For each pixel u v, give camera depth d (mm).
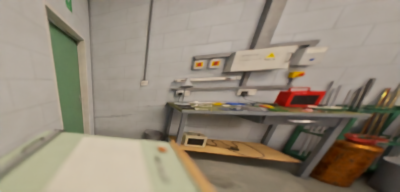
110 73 1949
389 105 1192
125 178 408
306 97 1176
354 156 1032
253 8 1271
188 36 1505
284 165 1408
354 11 1097
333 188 1103
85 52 1710
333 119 1024
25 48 737
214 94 1622
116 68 1895
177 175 411
